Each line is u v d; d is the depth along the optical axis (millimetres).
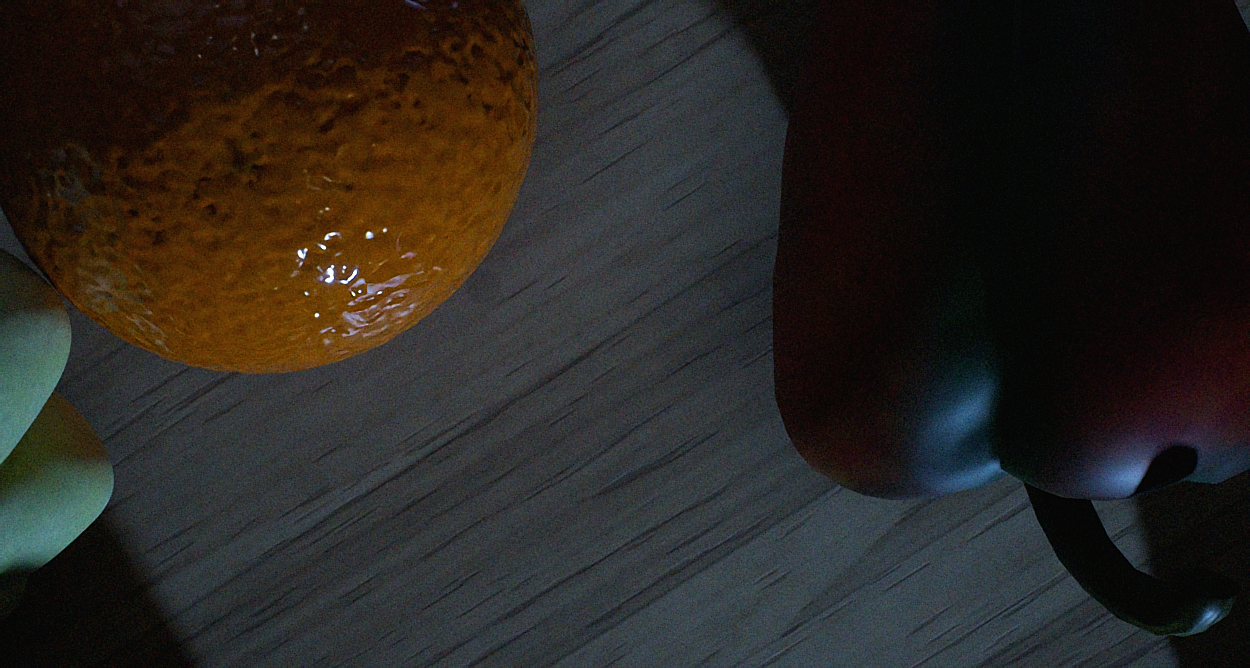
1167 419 298
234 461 367
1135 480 303
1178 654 388
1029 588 383
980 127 301
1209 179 298
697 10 355
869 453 313
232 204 279
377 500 370
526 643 378
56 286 302
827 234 310
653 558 376
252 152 277
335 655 376
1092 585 317
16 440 302
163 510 368
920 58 302
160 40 275
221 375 363
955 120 301
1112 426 298
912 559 380
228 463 367
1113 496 305
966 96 301
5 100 287
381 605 374
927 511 378
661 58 357
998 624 384
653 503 374
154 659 374
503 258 362
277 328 292
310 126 277
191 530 369
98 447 326
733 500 375
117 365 361
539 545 374
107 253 286
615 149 359
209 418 365
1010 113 302
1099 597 317
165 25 275
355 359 364
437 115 286
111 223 282
